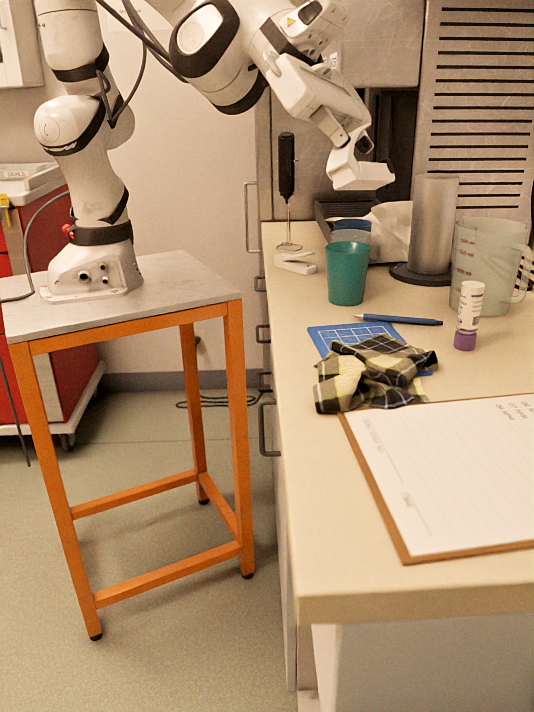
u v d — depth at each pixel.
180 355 2.397
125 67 1.877
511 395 0.643
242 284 2.259
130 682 1.241
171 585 1.495
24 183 1.593
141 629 1.370
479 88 1.044
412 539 0.441
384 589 0.403
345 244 0.939
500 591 0.408
